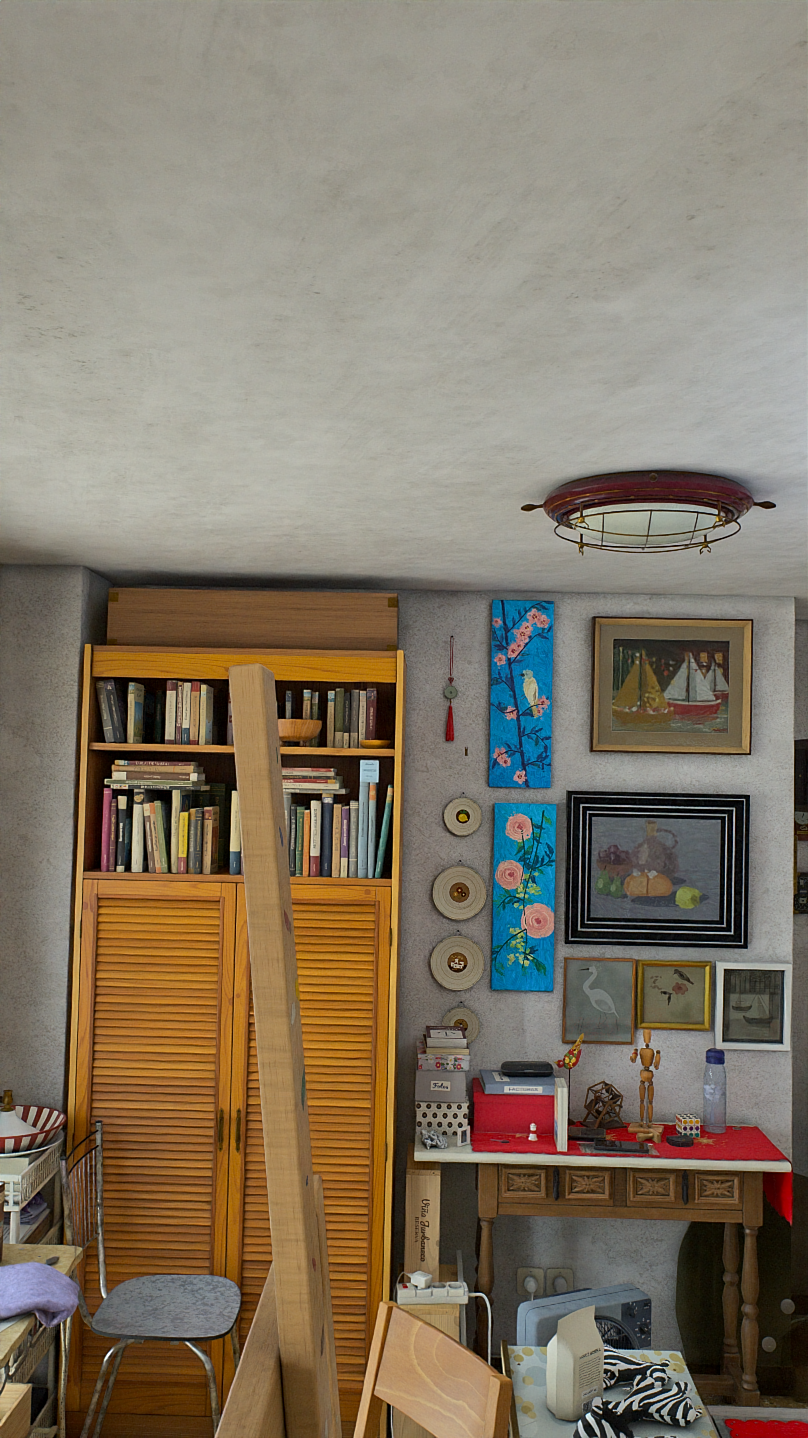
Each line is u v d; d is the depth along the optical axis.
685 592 3.814
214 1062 3.406
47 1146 3.194
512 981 3.802
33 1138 3.162
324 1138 3.379
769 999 3.784
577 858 3.797
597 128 1.116
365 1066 3.396
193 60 1.023
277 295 1.521
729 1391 3.525
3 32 0.990
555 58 1.009
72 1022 3.410
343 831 3.432
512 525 2.867
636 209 1.272
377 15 0.957
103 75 1.048
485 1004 3.819
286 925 0.799
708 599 3.866
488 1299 3.452
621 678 3.844
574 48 0.995
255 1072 3.401
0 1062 3.499
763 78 1.031
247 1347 0.785
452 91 1.061
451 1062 3.577
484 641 3.877
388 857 3.652
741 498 2.392
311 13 0.957
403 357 1.736
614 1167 3.458
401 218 1.304
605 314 1.560
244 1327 3.365
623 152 1.157
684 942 3.777
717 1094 3.648
